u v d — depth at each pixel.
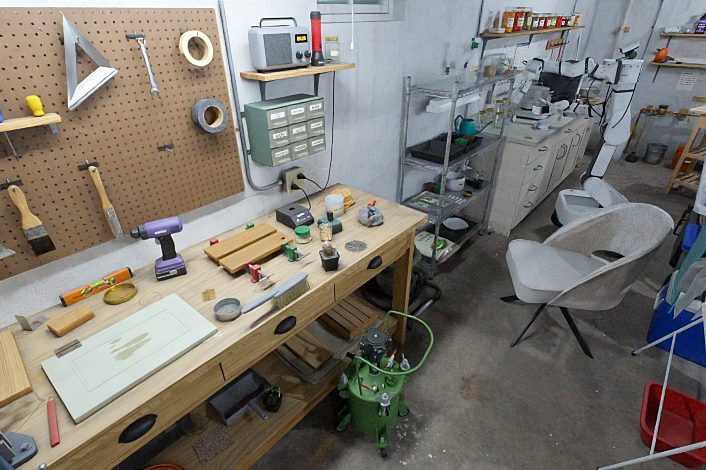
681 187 4.302
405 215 1.840
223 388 1.800
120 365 1.042
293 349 1.947
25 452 0.841
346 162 2.196
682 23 4.541
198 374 1.072
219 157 1.538
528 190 3.235
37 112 1.032
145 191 1.362
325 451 1.741
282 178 1.851
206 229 1.639
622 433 1.808
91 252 1.319
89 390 0.972
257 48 1.400
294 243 1.623
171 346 1.100
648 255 1.818
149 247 1.473
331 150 1.994
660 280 2.829
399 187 2.747
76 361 1.055
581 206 3.068
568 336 2.348
